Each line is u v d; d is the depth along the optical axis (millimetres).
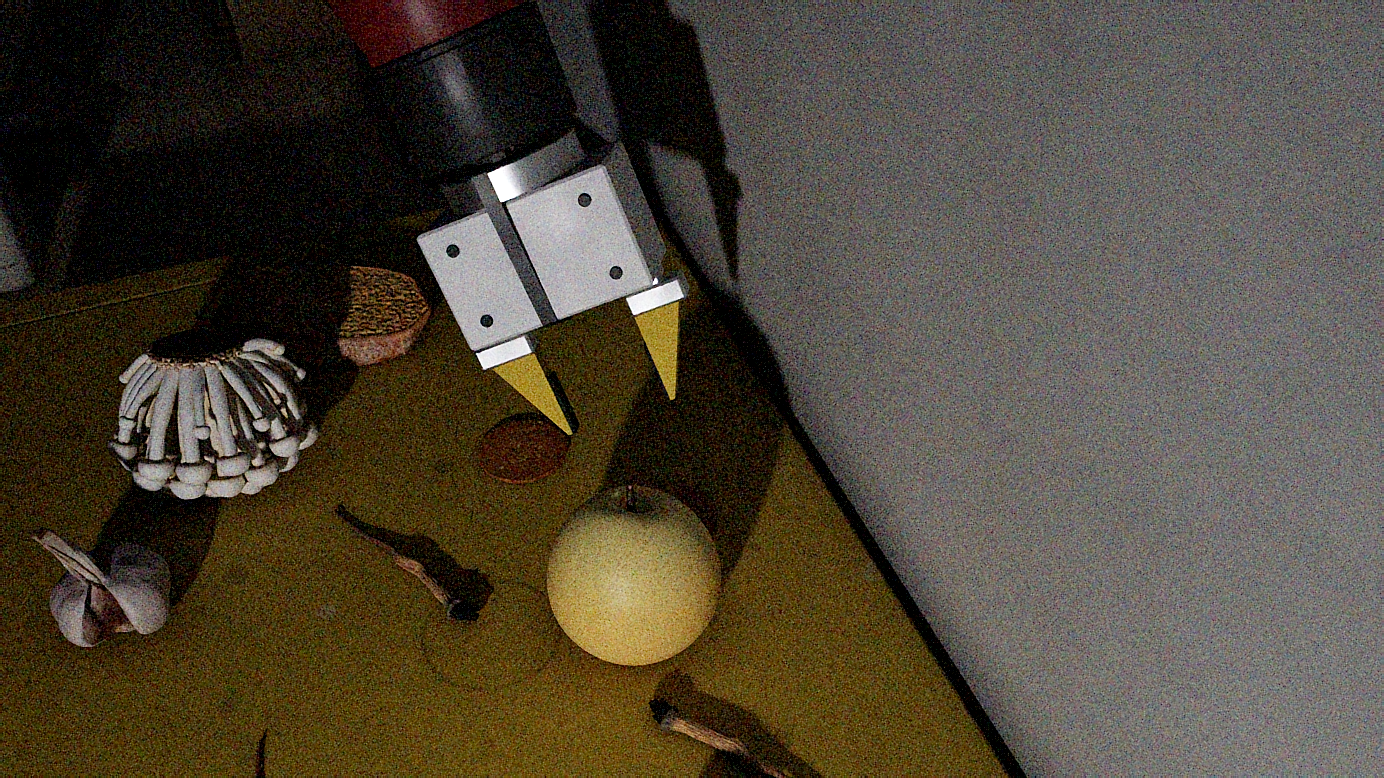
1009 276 489
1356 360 336
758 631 651
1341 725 381
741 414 760
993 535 563
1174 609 447
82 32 1291
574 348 801
